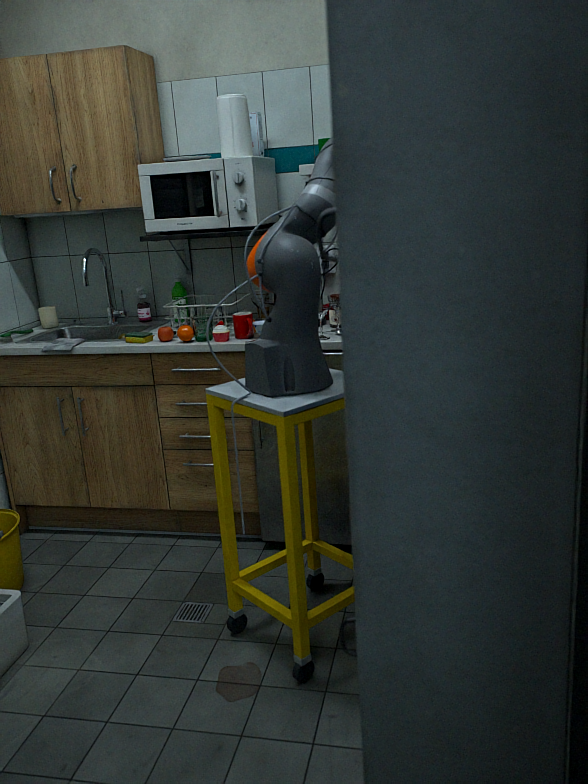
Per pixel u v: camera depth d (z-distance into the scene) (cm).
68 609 255.5
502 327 121.6
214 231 275.1
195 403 274.1
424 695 146.7
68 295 333.2
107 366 282.3
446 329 123.8
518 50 109.1
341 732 189.1
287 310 194.0
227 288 315.5
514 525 131.7
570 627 136.5
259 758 182.5
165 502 295.2
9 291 315.2
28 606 259.4
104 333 321.1
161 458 289.4
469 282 120.6
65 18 296.7
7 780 181.8
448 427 128.9
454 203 117.4
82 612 253.0
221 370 272.3
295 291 191.4
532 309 119.7
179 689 209.9
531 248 117.0
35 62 275.9
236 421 277.3
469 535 134.2
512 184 114.7
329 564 273.2
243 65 287.0
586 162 111.6
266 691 206.4
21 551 301.3
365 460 134.2
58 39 299.8
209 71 290.4
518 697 142.1
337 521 276.2
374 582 141.5
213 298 306.9
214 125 295.9
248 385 203.9
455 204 117.5
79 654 229.6
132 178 281.1
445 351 124.9
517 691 141.8
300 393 198.0
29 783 180.3
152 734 193.2
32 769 184.6
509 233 117.0
